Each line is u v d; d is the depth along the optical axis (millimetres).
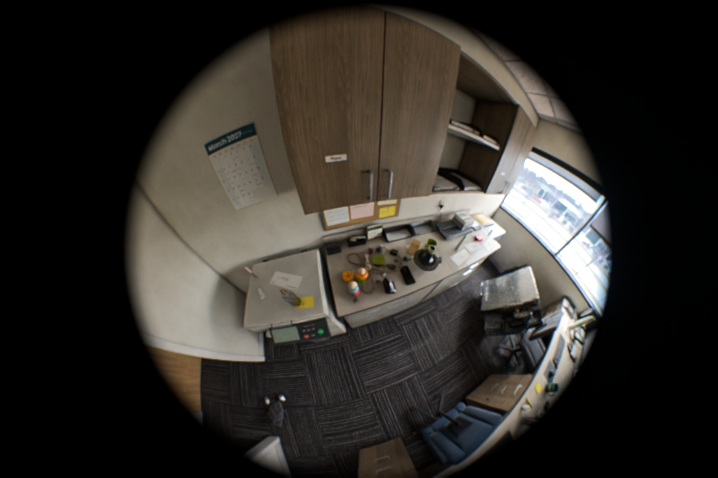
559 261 794
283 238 909
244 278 1036
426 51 141
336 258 1005
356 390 939
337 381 996
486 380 753
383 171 459
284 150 517
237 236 728
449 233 1180
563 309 576
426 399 825
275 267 859
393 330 1404
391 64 179
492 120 453
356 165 413
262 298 690
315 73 166
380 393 916
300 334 646
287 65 125
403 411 759
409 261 994
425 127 358
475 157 712
